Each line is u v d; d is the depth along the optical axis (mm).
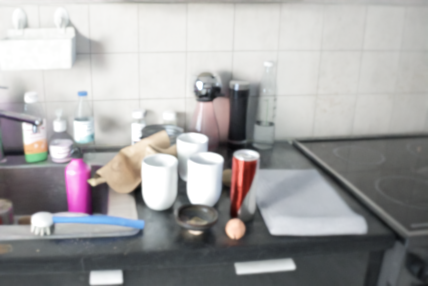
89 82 1313
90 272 831
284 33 1317
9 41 1129
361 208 958
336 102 1399
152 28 1281
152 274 851
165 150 1093
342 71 1369
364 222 844
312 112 1403
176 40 1297
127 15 1263
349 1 1310
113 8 1254
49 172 1237
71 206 1159
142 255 807
